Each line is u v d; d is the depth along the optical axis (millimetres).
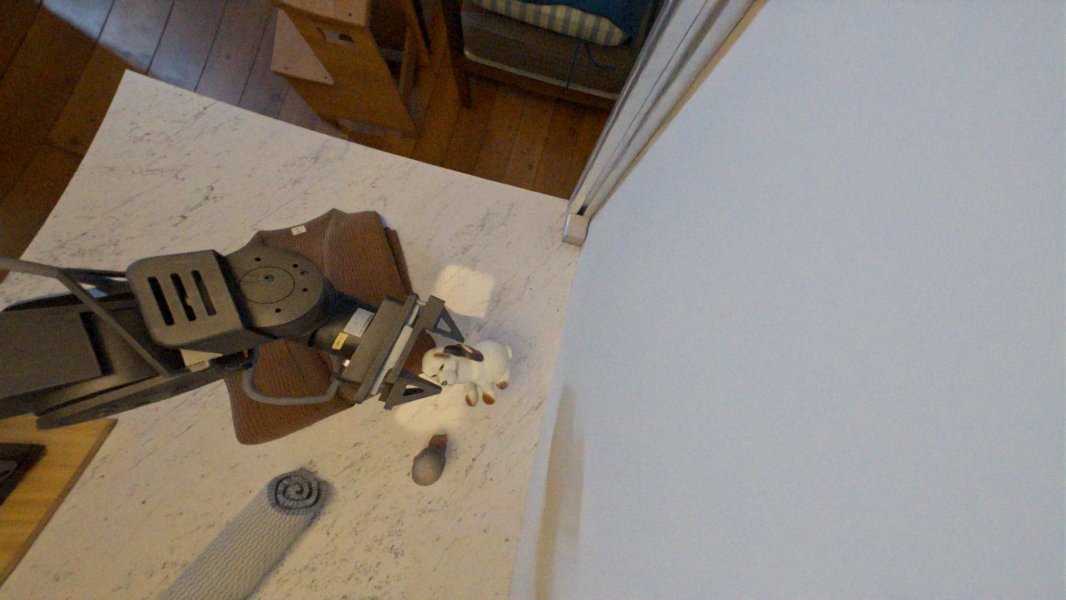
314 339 248
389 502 435
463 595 425
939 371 71
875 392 78
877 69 102
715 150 169
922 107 88
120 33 1289
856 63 108
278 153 495
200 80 1285
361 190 495
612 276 289
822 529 83
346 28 879
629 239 267
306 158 497
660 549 138
